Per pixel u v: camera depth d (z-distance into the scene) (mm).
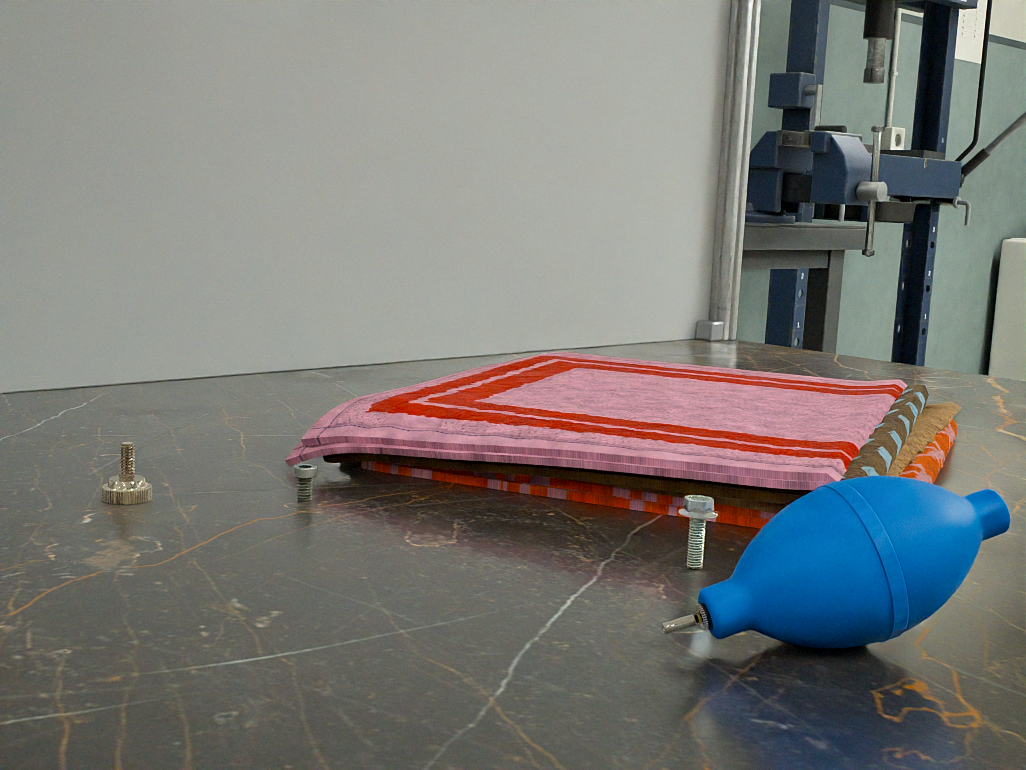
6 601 389
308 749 297
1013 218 4508
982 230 4367
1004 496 594
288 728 308
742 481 496
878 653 378
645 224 1118
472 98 958
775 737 316
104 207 767
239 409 726
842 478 495
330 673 344
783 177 2283
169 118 788
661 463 508
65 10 733
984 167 4311
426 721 316
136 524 480
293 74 846
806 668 364
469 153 964
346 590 414
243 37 816
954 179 3381
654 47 1092
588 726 317
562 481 551
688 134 1141
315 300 885
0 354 737
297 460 579
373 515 509
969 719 333
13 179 727
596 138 1058
